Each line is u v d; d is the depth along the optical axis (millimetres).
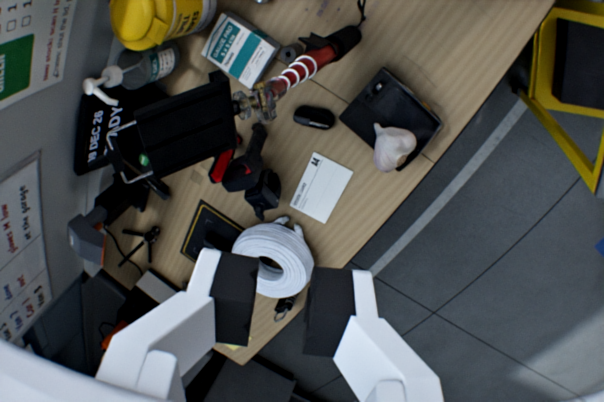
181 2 457
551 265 1489
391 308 1939
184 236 854
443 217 1569
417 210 1595
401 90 502
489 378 2022
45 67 444
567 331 1640
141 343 60
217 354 2811
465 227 1556
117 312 1115
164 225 859
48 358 1106
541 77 957
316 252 747
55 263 810
